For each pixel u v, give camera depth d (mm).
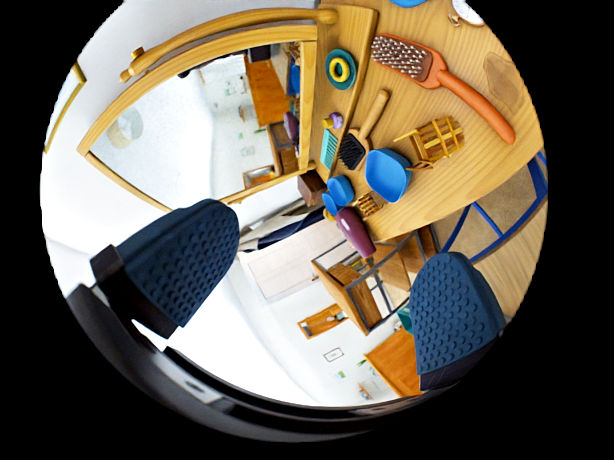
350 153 351
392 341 915
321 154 506
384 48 135
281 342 1747
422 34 77
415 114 175
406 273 840
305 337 1793
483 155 89
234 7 130
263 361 1262
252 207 899
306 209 1224
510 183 220
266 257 2290
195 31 101
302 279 2126
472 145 102
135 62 78
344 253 2288
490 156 78
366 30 133
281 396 718
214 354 767
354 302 749
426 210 227
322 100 358
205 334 907
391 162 271
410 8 56
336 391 1039
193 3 82
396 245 906
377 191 301
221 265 58
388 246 976
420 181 222
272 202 981
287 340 1768
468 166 119
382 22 111
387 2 72
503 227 279
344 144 352
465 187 133
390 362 615
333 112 346
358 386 1017
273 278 2137
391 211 335
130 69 80
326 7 133
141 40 80
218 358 757
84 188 157
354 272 915
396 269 944
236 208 811
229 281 2215
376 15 103
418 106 162
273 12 122
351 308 726
